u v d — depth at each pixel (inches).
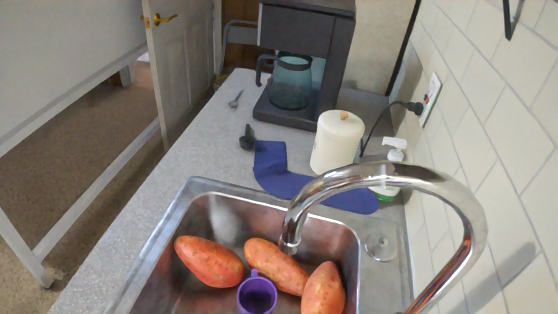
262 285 25.25
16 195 67.94
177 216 24.90
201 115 36.73
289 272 26.42
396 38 41.01
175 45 69.03
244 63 95.19
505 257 12.88
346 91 45.12
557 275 9.53
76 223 64.33
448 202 10.16
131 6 58.17
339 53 29.62
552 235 10.33
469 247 11.33
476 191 16.73
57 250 58.76
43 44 40.78
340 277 25.08
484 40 18.83
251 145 31.85
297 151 33.08
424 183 9.91
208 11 83.78
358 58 43.94
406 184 10.07
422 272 21.39
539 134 12.26
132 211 24.94
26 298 50.31
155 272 21.72
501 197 14.25
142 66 125.28
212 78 98.57
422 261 21.85
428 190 10.02
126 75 108.07
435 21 29.78
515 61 14.97
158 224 24.07
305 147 33.76
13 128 39.26
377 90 46.24
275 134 35.13
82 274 20.25
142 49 66.55
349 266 25.45
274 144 33.51
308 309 21.88
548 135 11.66
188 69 78.72
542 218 11.10
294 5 27.82
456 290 16.32
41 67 41.47
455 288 16.48
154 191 26.85
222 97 40.46
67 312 18.12
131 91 109.01
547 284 9.92
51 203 67.56
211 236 30.48
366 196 28.22
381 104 43.06
